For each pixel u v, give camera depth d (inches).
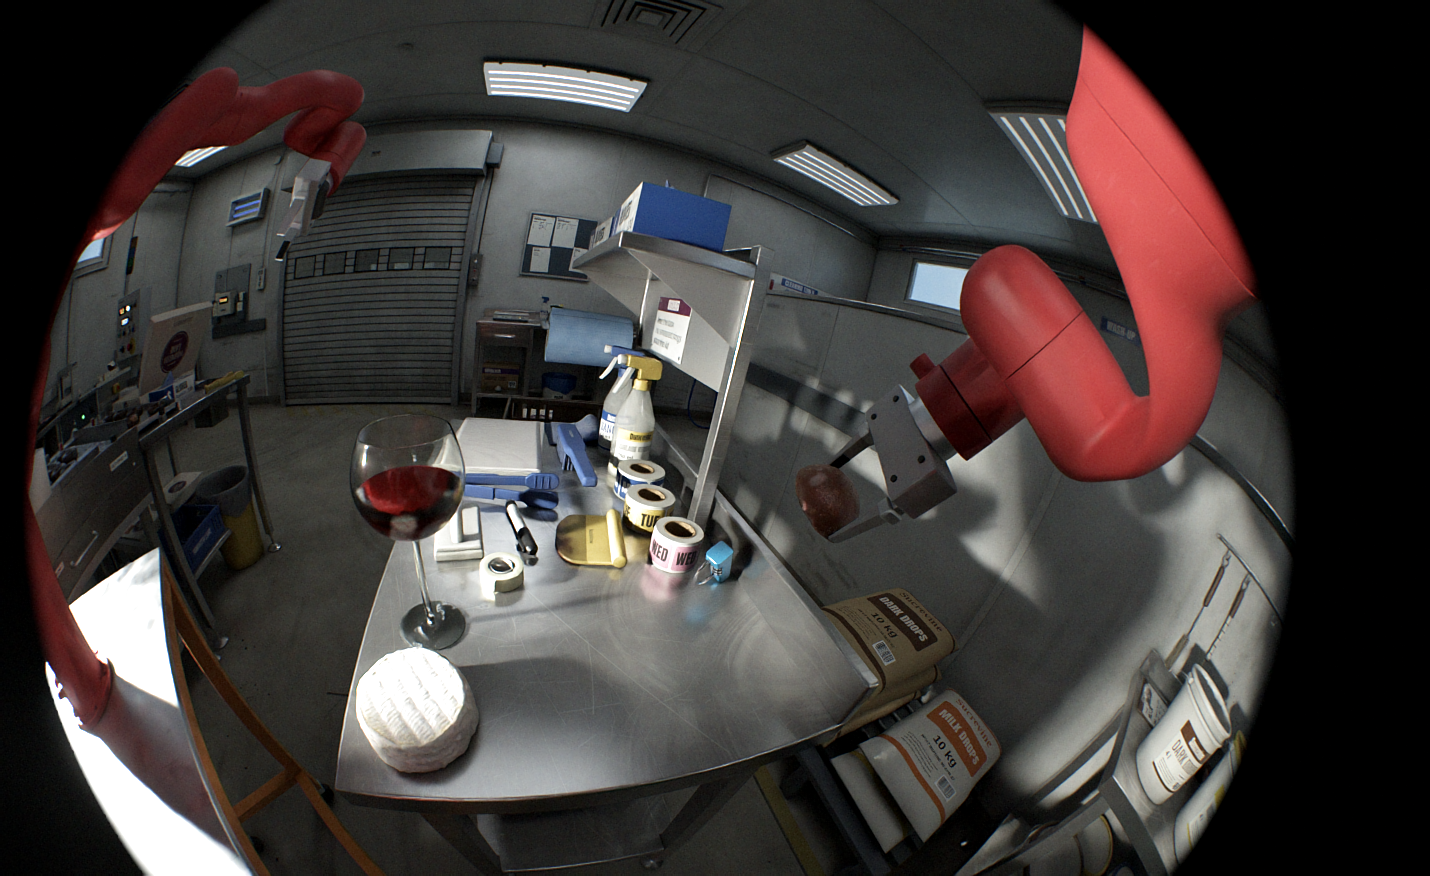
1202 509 10.46
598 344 34.36
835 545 66.70
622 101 79.08
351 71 35.68
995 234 89.90
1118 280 51.50
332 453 89.87
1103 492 23.85
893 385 54.11
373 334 117.58
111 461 10.38
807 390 72.55
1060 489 29.46
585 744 11.87
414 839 25.04
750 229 143.28
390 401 132.15
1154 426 2.30
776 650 17.65
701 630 18.13
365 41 25.37
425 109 74.91
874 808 27.87
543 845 23.17
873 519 11.59
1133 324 51.25
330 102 7.10
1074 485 27.62
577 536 22.57
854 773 31.82
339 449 92.79
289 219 9.41
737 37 42.94
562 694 13.55
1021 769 27.08
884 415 12.19
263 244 78.40
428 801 8.43
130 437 13.62
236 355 94.14
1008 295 5.16
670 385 169.94
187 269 58.95
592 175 116.09
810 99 62.44
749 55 49.38
